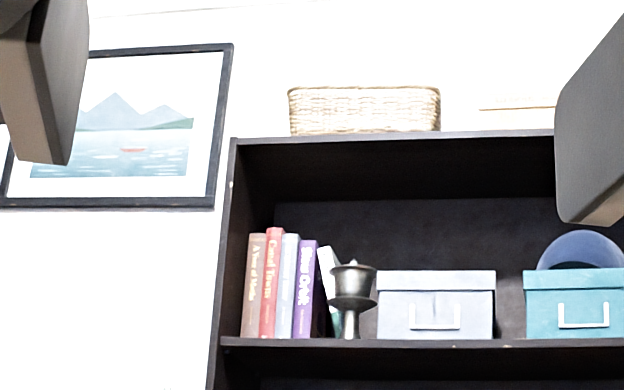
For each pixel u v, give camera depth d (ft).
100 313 6.914
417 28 7.269
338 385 6.200
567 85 0.471
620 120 0.403
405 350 5.313
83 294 7.001
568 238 5.645
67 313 6.970
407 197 6.547
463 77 7.030
